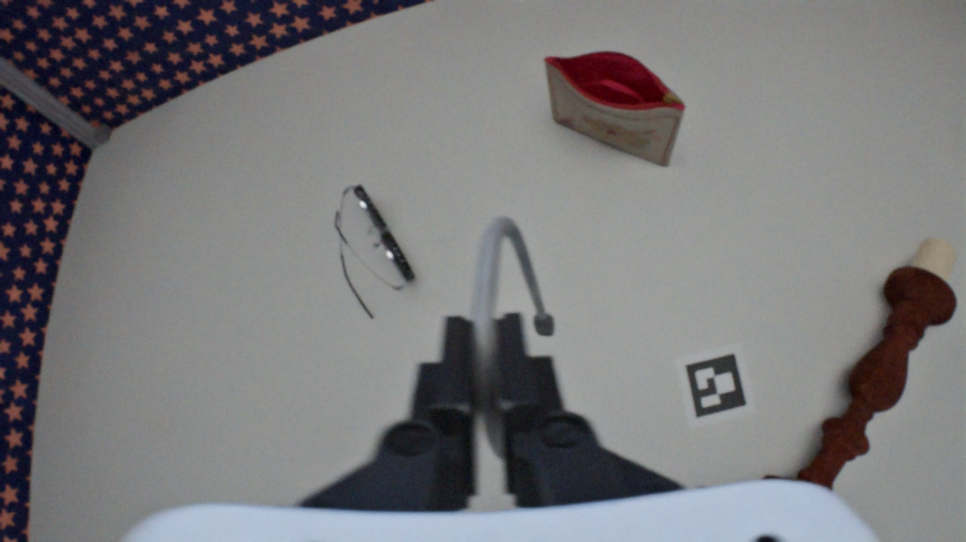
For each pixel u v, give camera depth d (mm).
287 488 405
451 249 461
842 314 346
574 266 426
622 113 376
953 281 321
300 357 455
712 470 331
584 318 406
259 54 659
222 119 635
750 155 424
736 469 326
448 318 119
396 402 416
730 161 427
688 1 520
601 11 541
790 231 387
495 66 541
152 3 519
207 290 517
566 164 468
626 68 391
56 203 636
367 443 407
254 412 443
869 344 329
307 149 561
